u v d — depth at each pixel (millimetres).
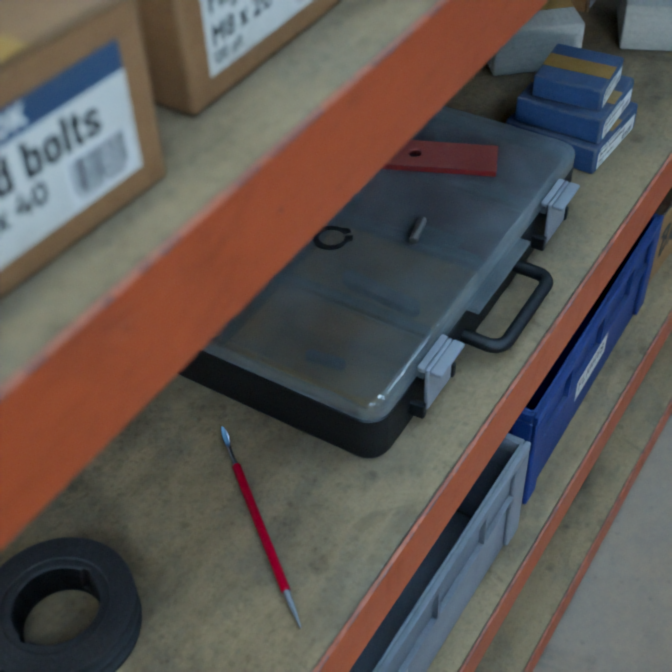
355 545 747
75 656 662
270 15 435
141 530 762
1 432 319
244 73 435
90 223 365
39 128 327
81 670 667
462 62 517
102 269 355
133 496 784
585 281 933
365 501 774
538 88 1035
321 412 787
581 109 1026
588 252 963
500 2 531
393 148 485
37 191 337
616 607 1767
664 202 1640
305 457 805
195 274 380
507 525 1168
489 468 1154
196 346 399
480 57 535
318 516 765
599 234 981
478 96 1154
